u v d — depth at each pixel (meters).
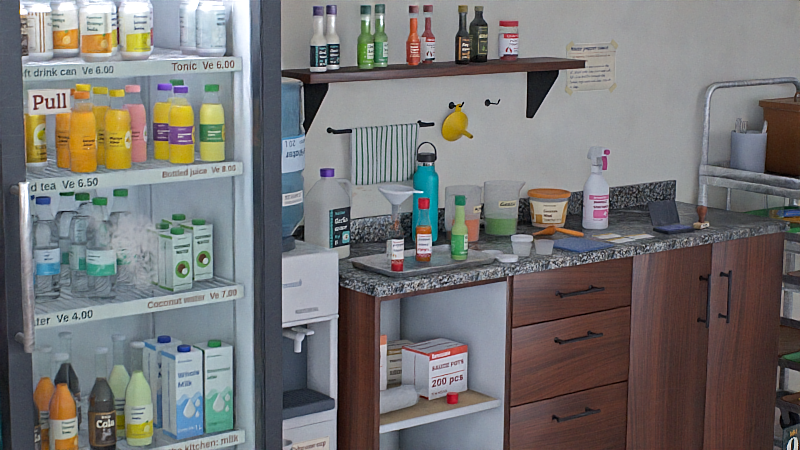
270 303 3.528
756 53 5.426
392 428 4.033
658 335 4.594
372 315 3.937
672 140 5.226
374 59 4.327
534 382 4.307
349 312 4.015
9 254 3.121
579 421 4.440
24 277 3.087
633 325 4.521
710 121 5.330
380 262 4.170
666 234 4.624
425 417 4.098
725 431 4.850
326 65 4.168
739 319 4.813
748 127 5.457
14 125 3.088
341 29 4.330
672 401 4.675
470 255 4.265
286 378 4.077
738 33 5.353
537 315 4.276
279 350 3.562
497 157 4.755
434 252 4.306
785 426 5.678
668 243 4.533
